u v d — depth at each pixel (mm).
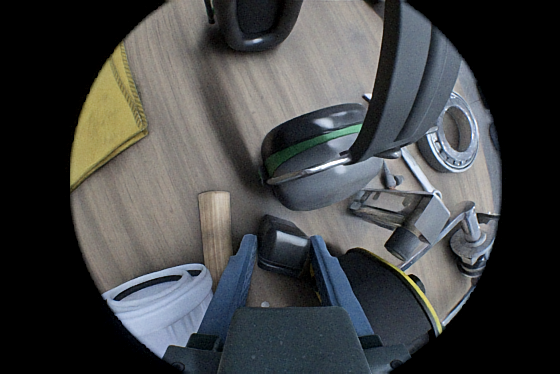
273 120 211
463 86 1382
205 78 199
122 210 185
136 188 187
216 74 201
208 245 177
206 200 177
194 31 196
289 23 173
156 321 98
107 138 170
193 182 197
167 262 192
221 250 179
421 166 243
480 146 267
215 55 200
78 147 165
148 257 189
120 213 184
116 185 183
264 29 189
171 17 191
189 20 195
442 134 221
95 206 179
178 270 165
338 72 224
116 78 172
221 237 179
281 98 213
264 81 209
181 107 195
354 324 74
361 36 230
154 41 188
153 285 165
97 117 170
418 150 243
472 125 232
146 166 189
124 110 174
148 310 99
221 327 71
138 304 107
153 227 190
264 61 209
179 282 134
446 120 252
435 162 233
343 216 224
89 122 168
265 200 210
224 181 203
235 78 204
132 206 186
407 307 103
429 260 247
